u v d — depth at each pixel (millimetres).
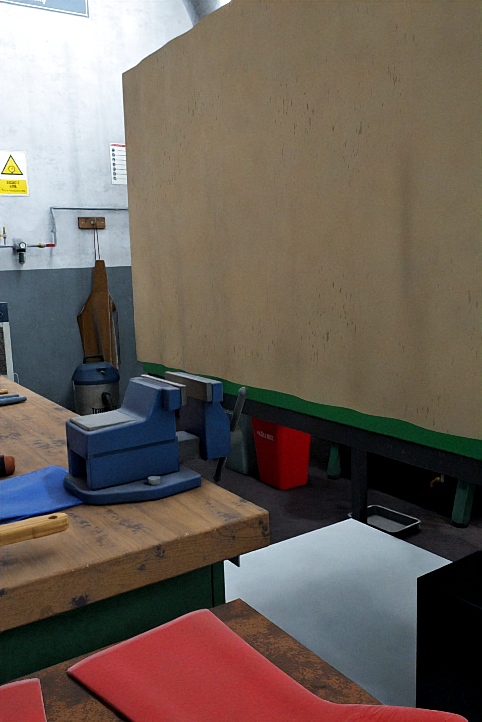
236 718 459
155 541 684
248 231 1322
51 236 4539
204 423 888
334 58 1063
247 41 1255
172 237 1600
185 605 754
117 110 4710
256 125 1262
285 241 1225
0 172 4306
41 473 912
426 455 1019
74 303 4679
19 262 4437
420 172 932
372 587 1859
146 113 1636
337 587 1867
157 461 845
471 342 900
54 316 4608
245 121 1290
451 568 1325
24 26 4297
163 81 1548
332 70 1071
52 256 4557
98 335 4702
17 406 1412
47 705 488
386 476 3520
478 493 3210
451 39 872
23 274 4459
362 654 1541
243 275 1352
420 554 2056
